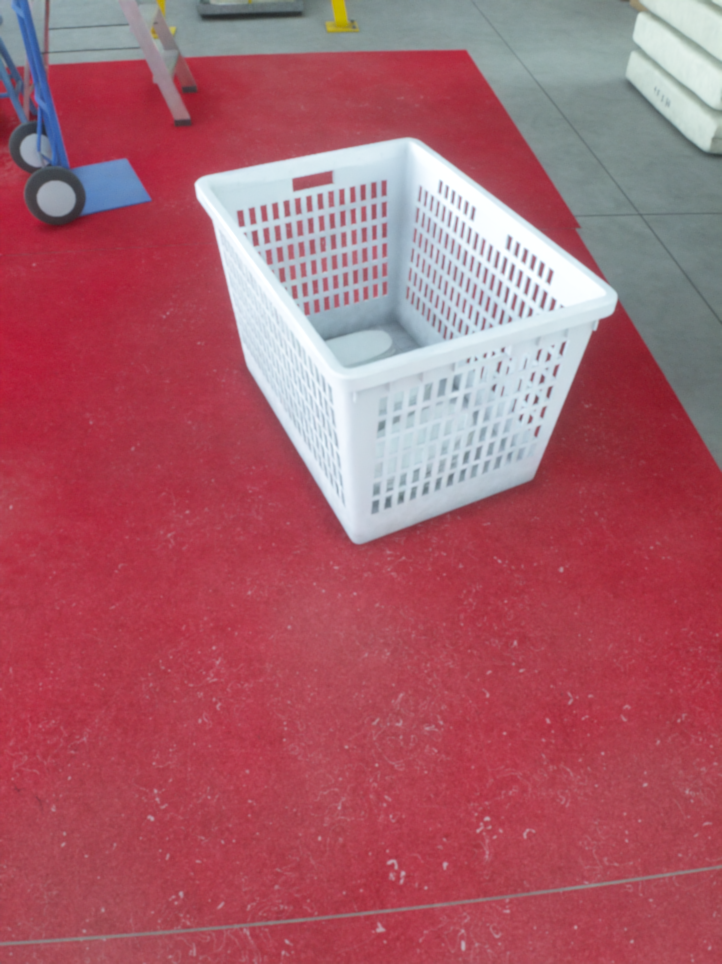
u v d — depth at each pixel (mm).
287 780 1217
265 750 1253
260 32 4073
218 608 1449
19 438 1775
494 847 1146
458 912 1081
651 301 2212
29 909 1072
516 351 1324
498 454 1550
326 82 3493
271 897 1093
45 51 3172
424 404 1316
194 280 2262
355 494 1427
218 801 1192
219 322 2110
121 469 1706
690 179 2811
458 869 1123
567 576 1509
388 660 1374
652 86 3290
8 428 1799
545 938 1056
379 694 1327
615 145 3021
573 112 3269
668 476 1706
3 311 2148
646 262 2369
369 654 1383
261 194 1710
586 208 2621
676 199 2688
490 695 1327
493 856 1136
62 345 2033
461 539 1573
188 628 1417
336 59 3736
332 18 4277
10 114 3230
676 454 1756
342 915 1078
